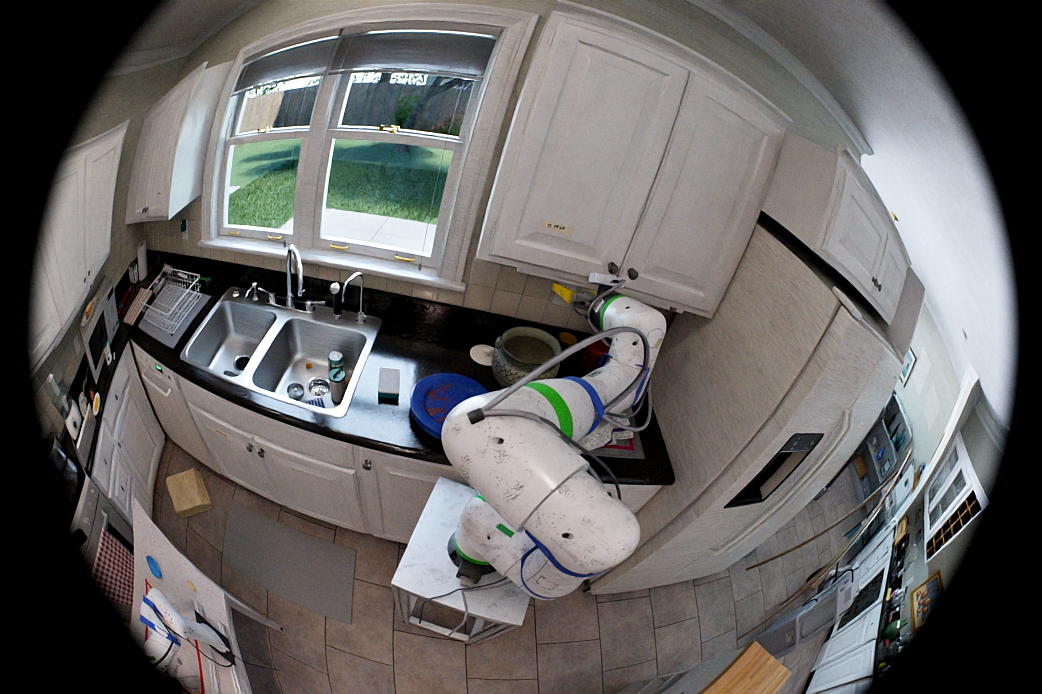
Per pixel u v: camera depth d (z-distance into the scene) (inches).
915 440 58.12
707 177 35.97
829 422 31.67
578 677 43.43
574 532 15.00
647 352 27.63
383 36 33.76
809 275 29.93
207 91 23.77
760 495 41.34
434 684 36.63
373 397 45.77
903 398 83.26
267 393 39.62
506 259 42.64
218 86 26.85
